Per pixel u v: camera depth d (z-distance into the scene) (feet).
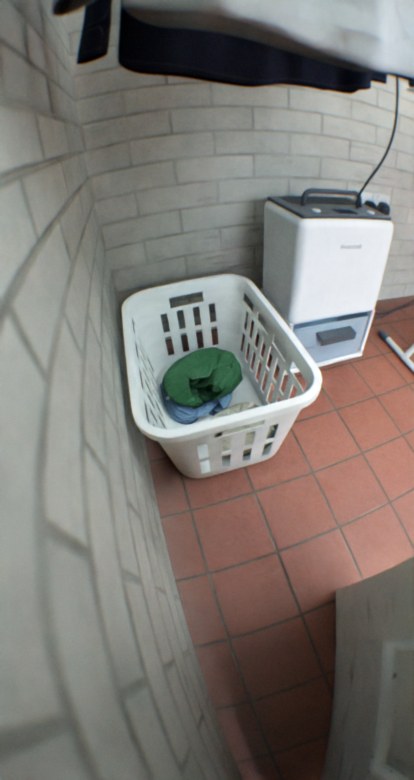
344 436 2.519
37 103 0.665
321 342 2.637
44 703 0.209
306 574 1.790
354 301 2.508
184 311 2.898
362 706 0.769
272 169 2.385
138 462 1.913
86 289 1.442
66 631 0.382
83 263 1.457
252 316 2.693
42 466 0.560
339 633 1.390
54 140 0.956
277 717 1.087
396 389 2.826
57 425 0.710
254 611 1.652
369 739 0.545
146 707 0.477
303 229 1.913
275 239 2.313
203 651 1.476
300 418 2.686
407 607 0.805
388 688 0.689
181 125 1.914
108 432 1.286
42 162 0.800
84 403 1.016
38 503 0.491
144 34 0.669
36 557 0.409
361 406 2.720
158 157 2.090
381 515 2.001
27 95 0.552
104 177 2.088
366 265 2.246
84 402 1.019
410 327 3.515
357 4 0.244
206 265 3.006
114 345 2.108
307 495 2.197
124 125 1.791
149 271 2.884
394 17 0.267
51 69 0.760
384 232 2.033
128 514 1.207
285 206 2.042
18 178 0.590
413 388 2.816
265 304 2.408
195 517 2.149
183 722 0.625
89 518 0.740
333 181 2.564
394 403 2.709
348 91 1.129
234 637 1.535
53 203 0.951
